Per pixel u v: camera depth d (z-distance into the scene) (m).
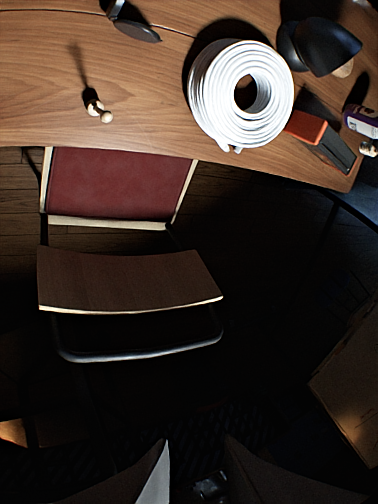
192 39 0.297
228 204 1.521
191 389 2.135
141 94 0.325
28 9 0.187
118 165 0.655
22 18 0.191
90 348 1.462
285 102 0.353
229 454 0.071
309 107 0.442
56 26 0.219
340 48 0.253
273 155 0.479
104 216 0.726
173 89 0.337
